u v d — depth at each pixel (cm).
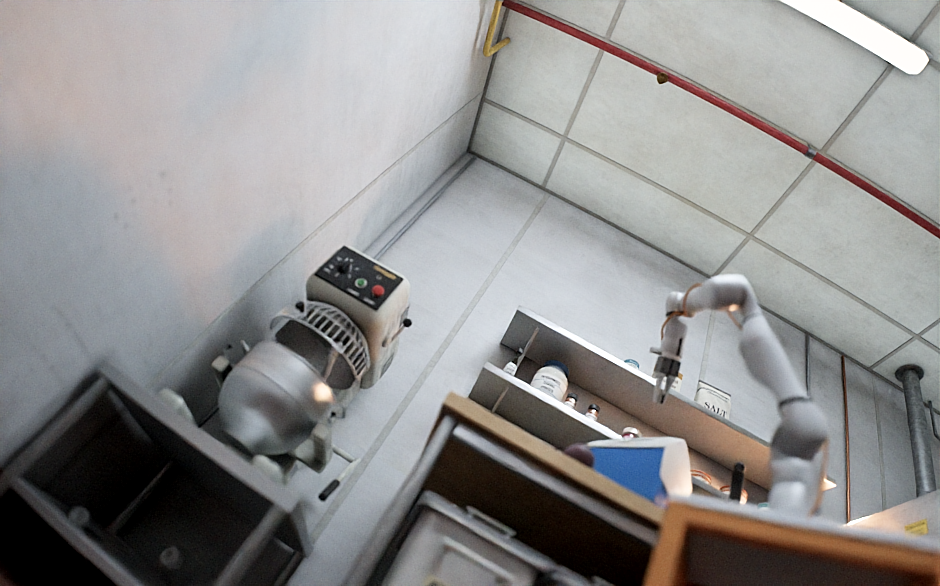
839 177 222.2
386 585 98.1
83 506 128.8
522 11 230.6
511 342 225.9
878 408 263.6
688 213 275.7
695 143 247.6
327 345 169.2
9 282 79.4
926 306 238.4
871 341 269.2
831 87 199.0
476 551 104.9
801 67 200.1
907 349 260.1
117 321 112.1
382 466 182.0
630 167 274.0
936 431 256.1
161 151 100.3
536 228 286.4
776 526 65.8
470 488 149.4
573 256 279.0
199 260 131.5
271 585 142.3
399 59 175.9
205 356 157.6
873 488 226.8
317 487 171.5
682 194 269.9
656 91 239.4
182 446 116.0
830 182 226.0
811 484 81.7
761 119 223.3
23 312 85.1
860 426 251.5
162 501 154.5
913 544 56.4
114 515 146.4
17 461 92.9
